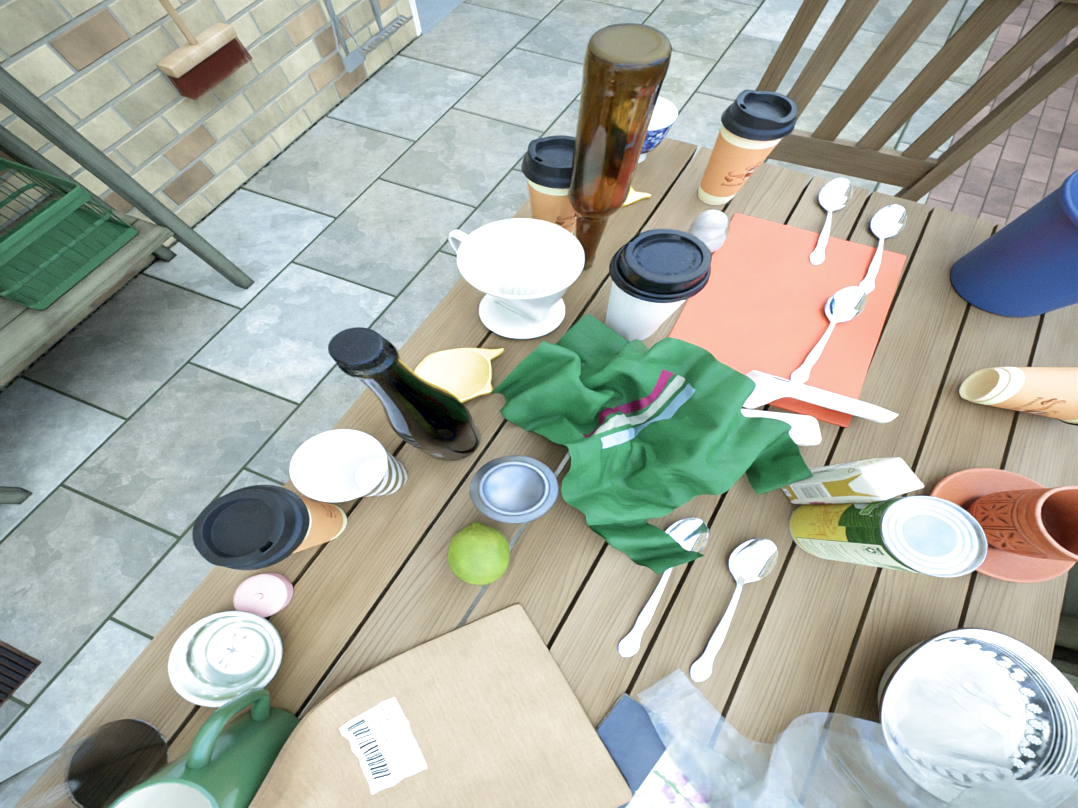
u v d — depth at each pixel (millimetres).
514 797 301
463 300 455
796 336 436
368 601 352
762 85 679
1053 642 341
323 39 1446
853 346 432
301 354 1249
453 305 453
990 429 403
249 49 1278
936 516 279
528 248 385
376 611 349
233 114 1335
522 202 1451
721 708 325
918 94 635
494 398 415
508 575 359
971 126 1582
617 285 338
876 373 424
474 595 353
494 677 329
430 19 1800
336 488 336
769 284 458
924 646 328
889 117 675
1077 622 634
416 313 1298
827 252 473
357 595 353
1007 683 321
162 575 1037
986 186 1474
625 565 361
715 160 445
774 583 356
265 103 1399
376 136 1564
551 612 349
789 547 366
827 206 498
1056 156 1526
